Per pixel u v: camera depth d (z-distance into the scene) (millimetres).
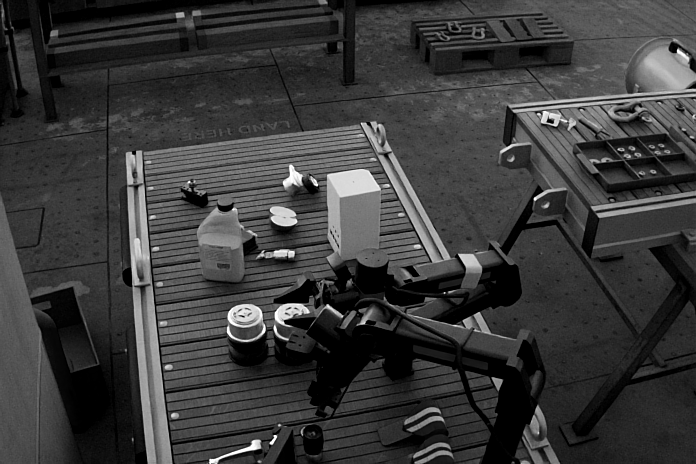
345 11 4009
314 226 2247
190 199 2320
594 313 2874
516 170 3614
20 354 1368
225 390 1766
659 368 2358
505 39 4381
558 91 4239
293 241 2193
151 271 2101
